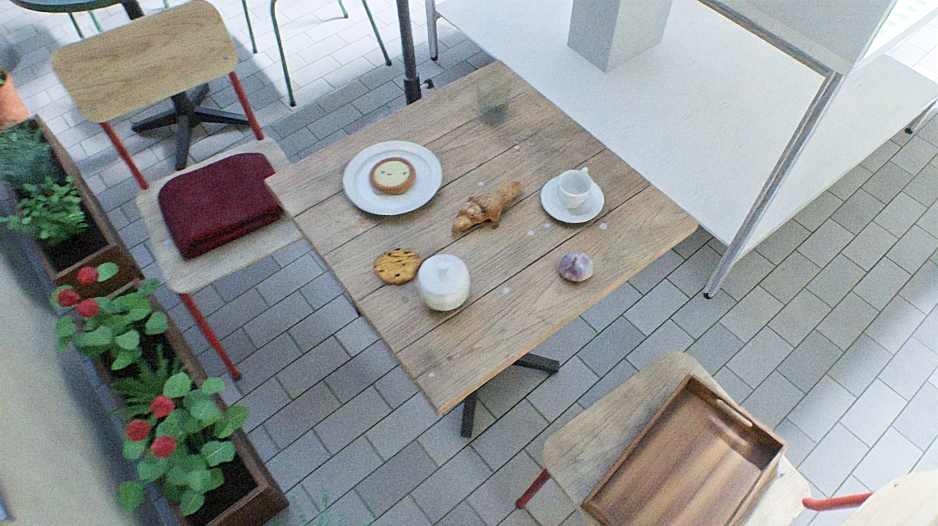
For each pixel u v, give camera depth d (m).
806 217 2.045
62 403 1.423
